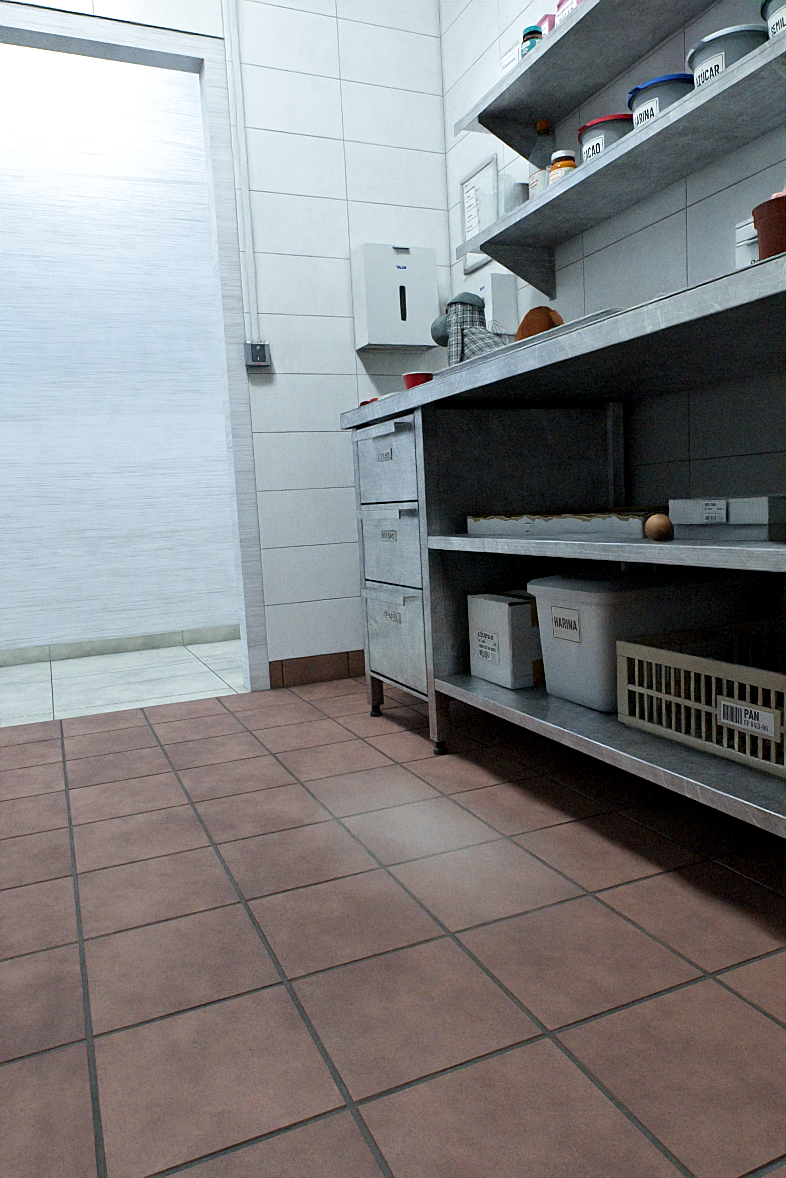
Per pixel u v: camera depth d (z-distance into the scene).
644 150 1.749
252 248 2.686
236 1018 1.009
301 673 2.887
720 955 1.088
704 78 1.571
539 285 2.411
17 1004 1.064
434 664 1.979
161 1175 0.778
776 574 1.781
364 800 1.730
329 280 2.816
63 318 3.590
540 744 2.053
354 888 1.335
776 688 1.158
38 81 3.478
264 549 2.801
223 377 2.771
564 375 1.612
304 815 1.664
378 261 2.750
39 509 3.613
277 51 2.684
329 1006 1.023
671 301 1.103
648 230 2.044
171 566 3.861
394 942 1.164
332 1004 1.027
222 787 1.860
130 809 1.752
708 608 1.638
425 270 2.820
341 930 1.205
